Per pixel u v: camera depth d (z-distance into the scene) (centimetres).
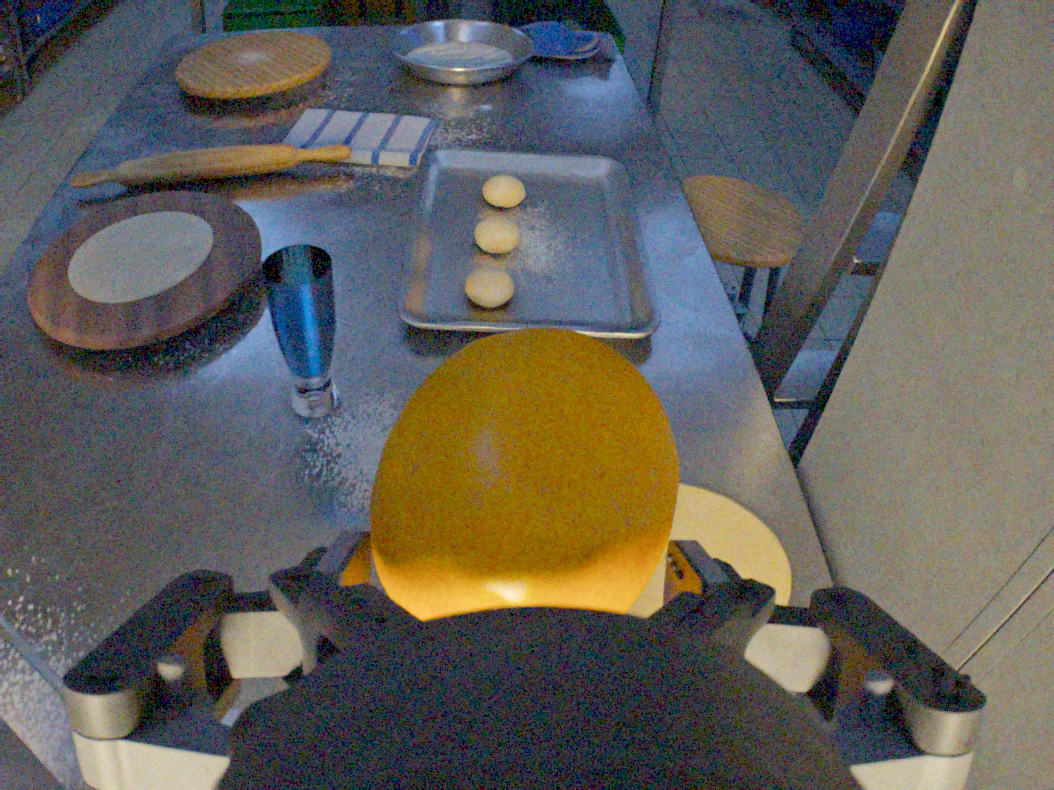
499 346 19.8
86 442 65.6
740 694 6.4
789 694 7.4
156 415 68.6
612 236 92.2
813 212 262.2
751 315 218.4
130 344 71.6
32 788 19.4
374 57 128.4
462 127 110.5
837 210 70.9
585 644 6.7
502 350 19.6
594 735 5.1
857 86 322.6
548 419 17.9
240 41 124.9
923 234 55.4
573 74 127.3
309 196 95.4
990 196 46.6
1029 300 43.2
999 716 43.4
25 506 60.0
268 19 245.1
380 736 5.4
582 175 101.6
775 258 139.6
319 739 5.7
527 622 7.2
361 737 5.5
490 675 6.1
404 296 79.0
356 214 92.9
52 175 254.5
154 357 73.8
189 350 74.8
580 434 17.9
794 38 400.9
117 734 9.8
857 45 352.1
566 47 131.9
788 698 7.2
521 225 92.7
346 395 71.9
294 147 97.4
